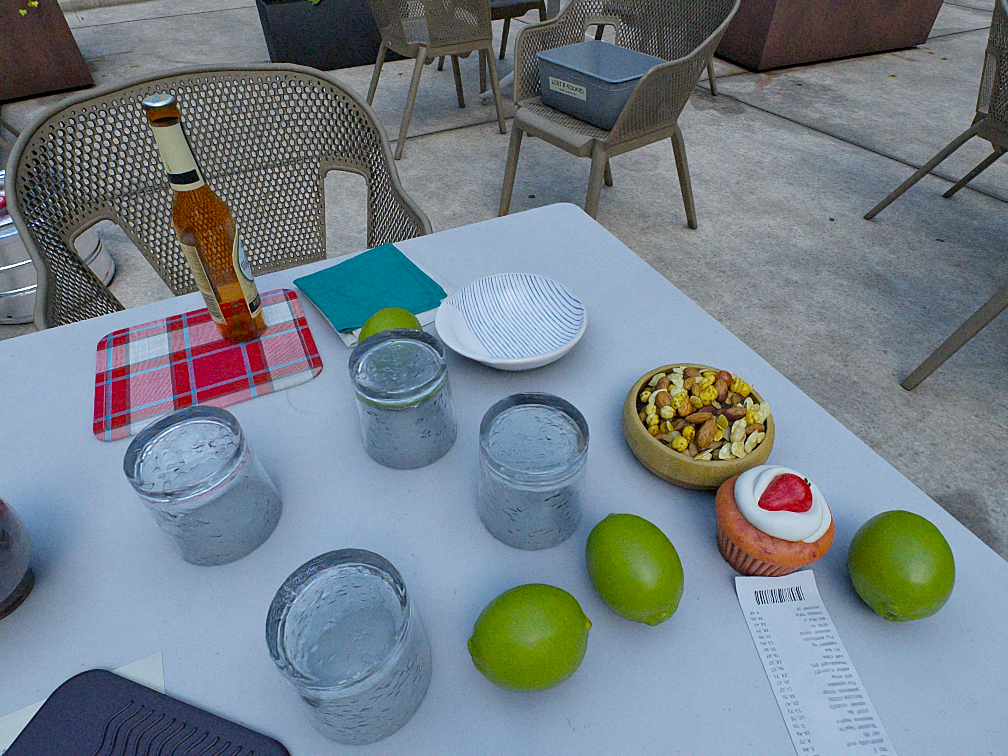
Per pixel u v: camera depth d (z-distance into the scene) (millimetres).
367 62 3748
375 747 326
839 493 447
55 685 351
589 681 351
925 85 3396
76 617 382
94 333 599
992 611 378
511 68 3672
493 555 412
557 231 739
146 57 3973
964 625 372
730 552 393
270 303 628
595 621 377
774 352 1678
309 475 465
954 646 362
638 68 1832
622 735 330
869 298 1865
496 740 328
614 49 1879
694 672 354
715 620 377
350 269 655
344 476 464
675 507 440
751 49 3521
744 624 375
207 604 388
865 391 1560
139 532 428
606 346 576
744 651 362
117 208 2364
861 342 1707
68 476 466
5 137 2950
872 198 2363
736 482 385
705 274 1971
